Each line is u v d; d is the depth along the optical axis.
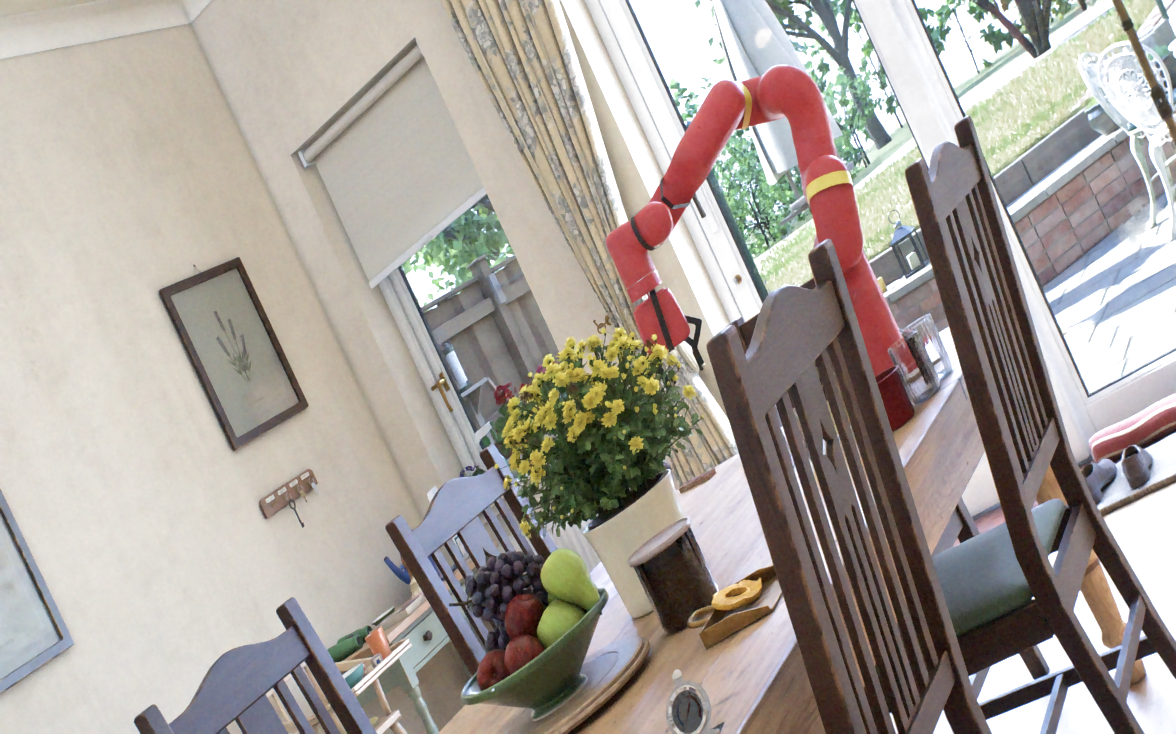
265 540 5.124
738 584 2.121
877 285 2.932
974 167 2.617
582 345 2.562
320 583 5.263
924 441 2.350
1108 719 2.392
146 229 5.187
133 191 5.201
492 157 5.241
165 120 5.455
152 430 4.893
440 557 3.028
